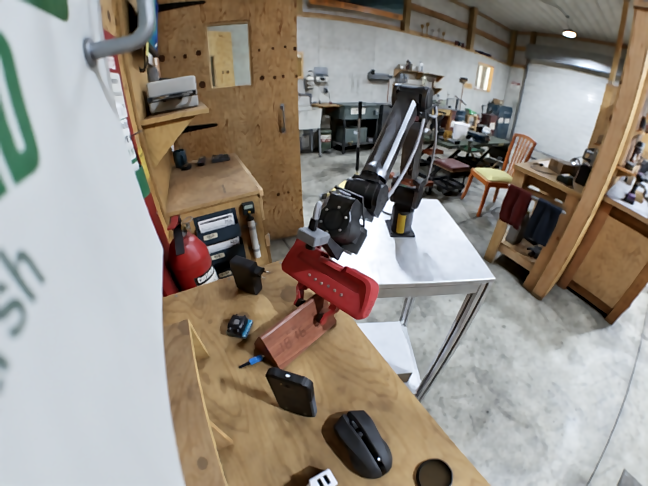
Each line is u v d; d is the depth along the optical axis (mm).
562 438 910
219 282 604
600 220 1451
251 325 495
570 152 5802
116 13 455
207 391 380
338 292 454
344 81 4455
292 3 1334
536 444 918
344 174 3790
